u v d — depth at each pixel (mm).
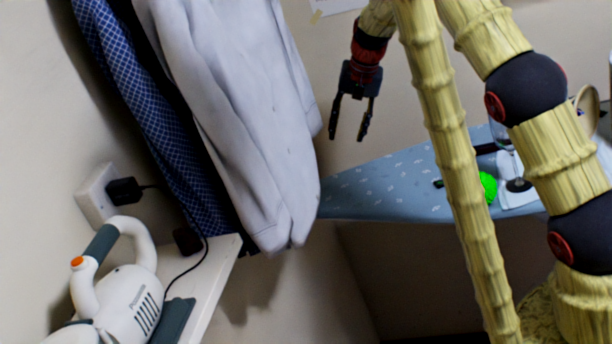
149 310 959
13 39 1006
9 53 993
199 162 1230
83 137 1114
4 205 934
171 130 1160
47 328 967
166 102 1157
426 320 2320
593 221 975
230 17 1331
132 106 1127
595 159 995
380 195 1655
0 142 948
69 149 1077
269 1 1439
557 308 1081
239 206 1200
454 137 810
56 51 1090
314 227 2014
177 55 1056
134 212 1206
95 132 1145
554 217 1020
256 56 1383
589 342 1055
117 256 1141
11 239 935
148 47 1149
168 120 1159
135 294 948
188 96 1096
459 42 1044
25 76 1015
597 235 970
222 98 1133
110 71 1111
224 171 1164
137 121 1143
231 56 1198
